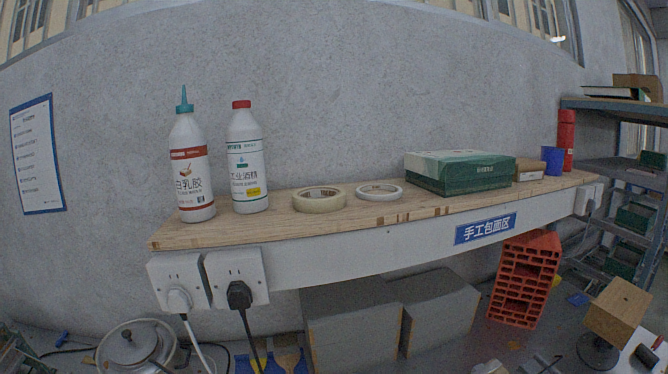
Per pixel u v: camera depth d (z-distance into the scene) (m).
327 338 0.522
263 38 0.534
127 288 0.568
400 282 0.720
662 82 1.469
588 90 0.709
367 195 0.504
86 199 0.491
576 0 0.766
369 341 0.556
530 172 0.590
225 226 0.399
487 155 0.563
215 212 0.447
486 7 0.707
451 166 0.482
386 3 0.582
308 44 0.563
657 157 0.637
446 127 0.704
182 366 0.436
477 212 0.490
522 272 0.633
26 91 0.358
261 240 0.383
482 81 0.704
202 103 0.533
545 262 0.566
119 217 0.529
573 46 0.859
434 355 0.605
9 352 0.210
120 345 0.401
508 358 0.531
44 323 0.485
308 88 0.588
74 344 0.489
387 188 0.572
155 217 0.557
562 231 1.031
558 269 1.115
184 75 0.506
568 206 0.606
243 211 0.449
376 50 0.606
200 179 0.404
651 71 1.416
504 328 0.646
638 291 0.369
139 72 0.472
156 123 0.513
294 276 0.416
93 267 0.527
